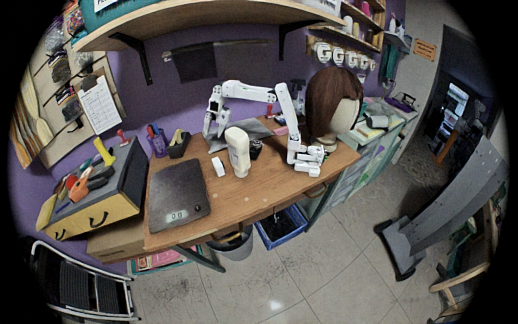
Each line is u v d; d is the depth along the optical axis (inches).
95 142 11.53
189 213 13.15
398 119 28.67
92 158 16.02
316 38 21.61
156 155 21.24
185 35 14.37
